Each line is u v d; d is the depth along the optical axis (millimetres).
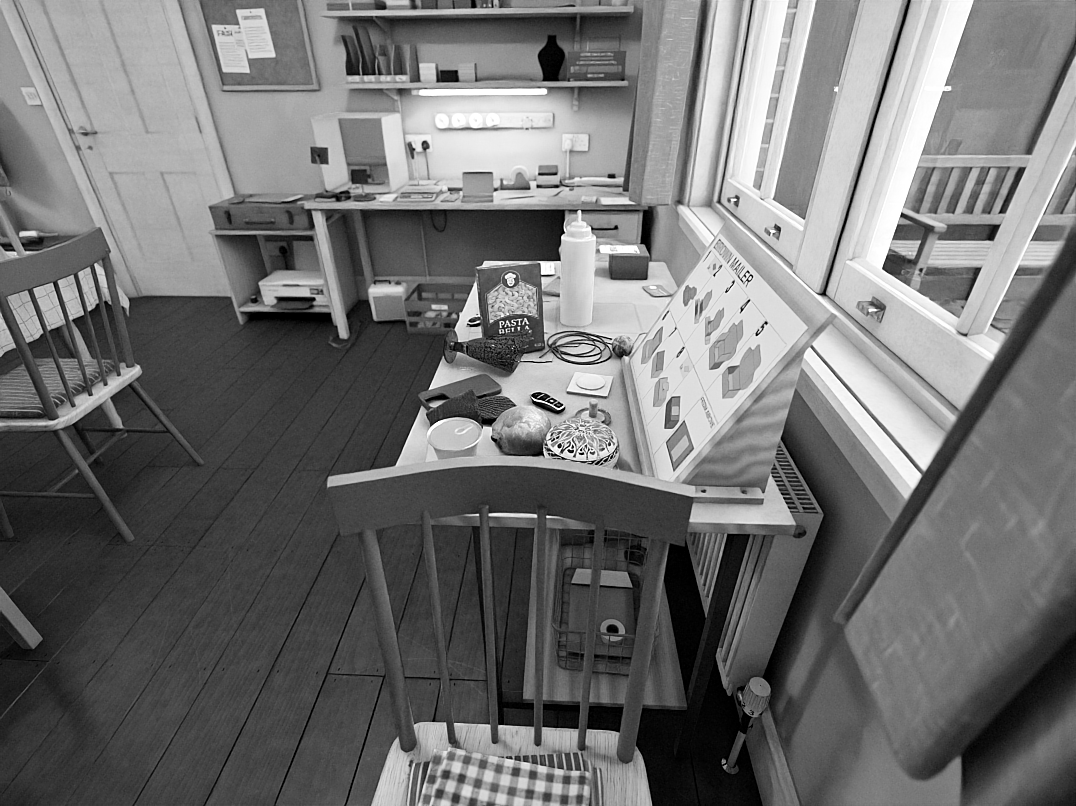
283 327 3209
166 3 2768
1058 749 277
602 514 635
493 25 2758
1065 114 591
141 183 3284
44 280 1407
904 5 851
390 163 2815
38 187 3313
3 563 1677
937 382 772
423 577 1617
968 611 325
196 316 3366
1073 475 267
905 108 887
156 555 1699
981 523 326
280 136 3089
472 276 3476
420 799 720
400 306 3188
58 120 3089
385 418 2358
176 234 3430
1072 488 265
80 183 3268
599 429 824
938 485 367
